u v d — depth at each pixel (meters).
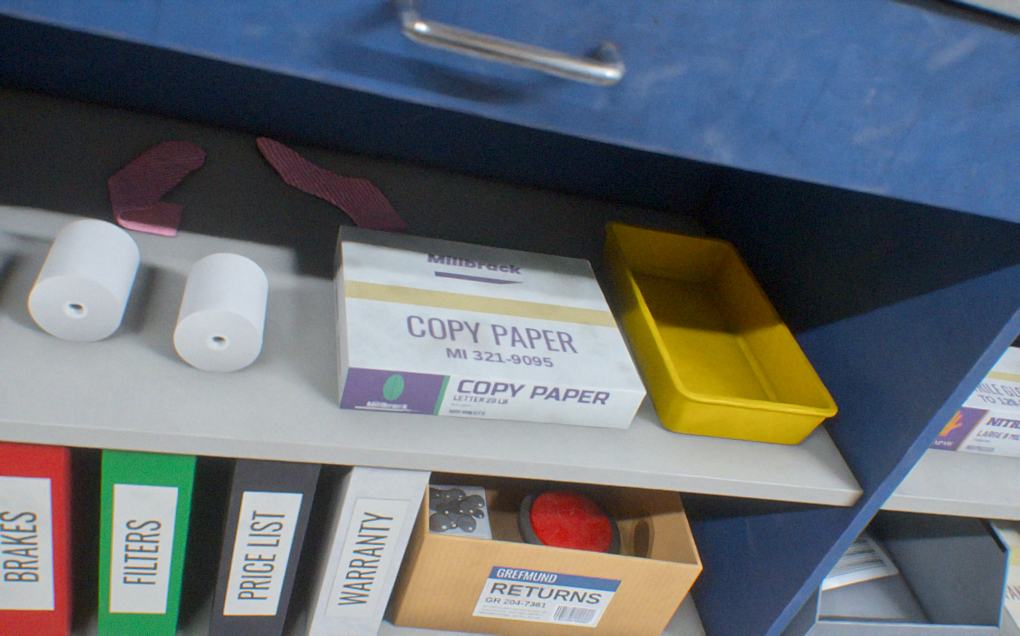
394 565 0.853
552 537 1.078
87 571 0.932
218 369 0.738
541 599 0.974
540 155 1.153
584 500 1.143
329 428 0.723
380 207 1.017
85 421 0.660
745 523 1.047
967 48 0.542
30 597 0.797
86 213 0.858
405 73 0.495
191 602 0.938
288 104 1.057
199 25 0.462
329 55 0.482
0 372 0.674
